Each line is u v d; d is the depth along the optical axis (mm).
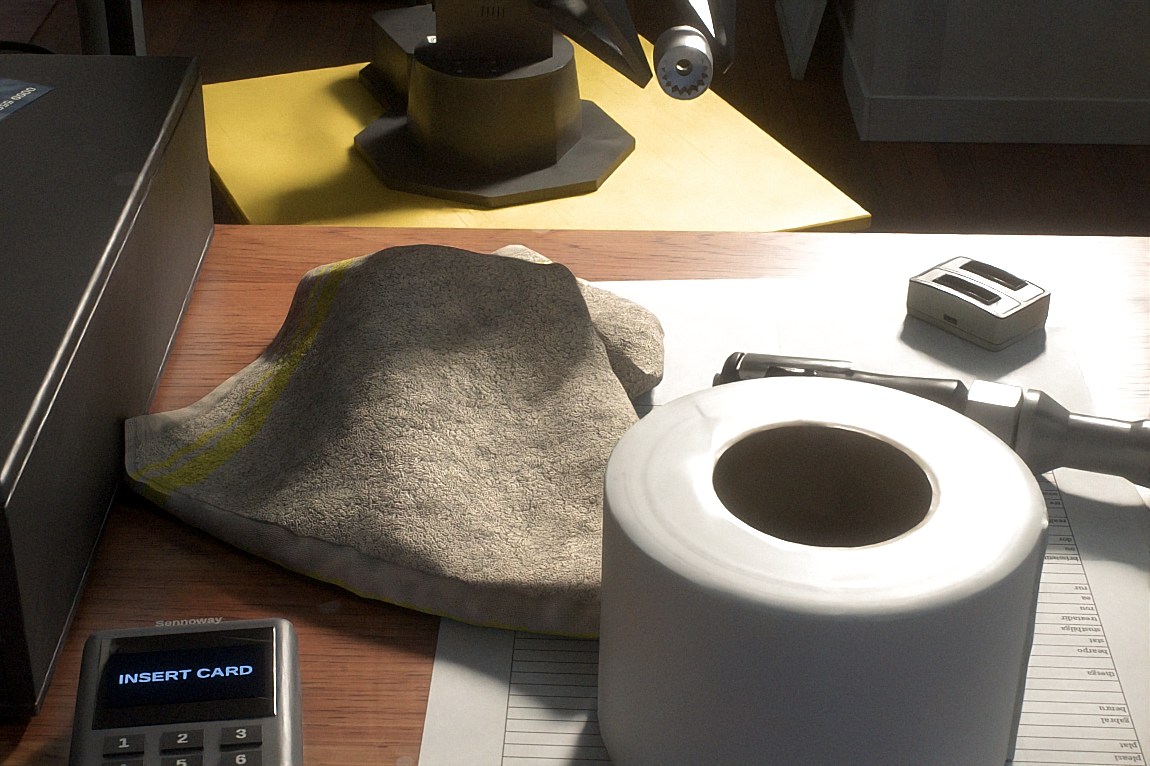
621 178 1519
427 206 1472
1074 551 850
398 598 804
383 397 867
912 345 1006
